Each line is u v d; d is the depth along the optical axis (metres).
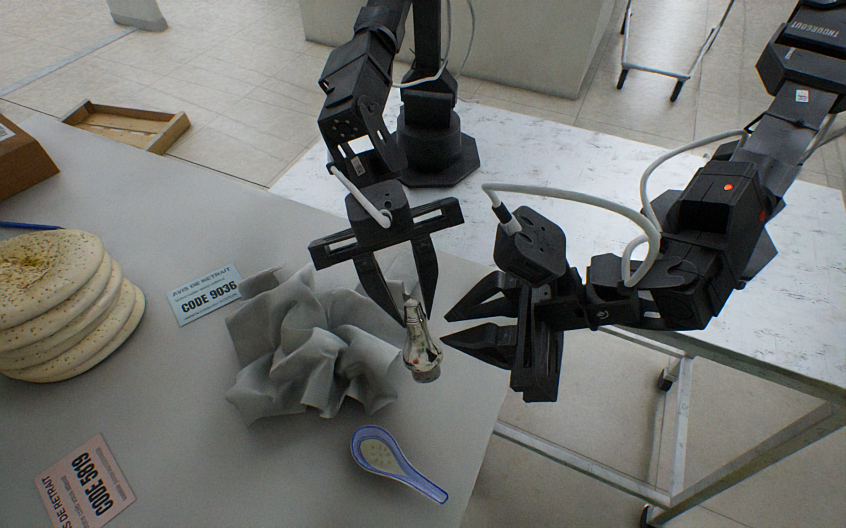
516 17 2.459
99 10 3.463
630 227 0.807
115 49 3.042
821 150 2.331
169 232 0.743
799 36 0.422
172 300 0.653
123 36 3.170
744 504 1.261
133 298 0.617
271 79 2.787
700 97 2.665
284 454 0.516
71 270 0.529
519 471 1.316
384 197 0.353
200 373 0.581
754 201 0.338
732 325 0.674
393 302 0.461
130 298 0.613
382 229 0.344
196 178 0.833
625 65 2.560
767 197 0.349
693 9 3.510
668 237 0.346
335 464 0.509
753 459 0.806
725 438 1.379
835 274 0.738
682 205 0.351
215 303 0.650
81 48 3.050
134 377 0.577
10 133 0.802
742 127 2.464
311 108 2.575
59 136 0.918
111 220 0.761
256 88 2.717
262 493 0.490
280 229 0.749
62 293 0.514
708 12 3.474
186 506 0.481
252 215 0.770
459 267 0.697
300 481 0.498
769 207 0.355
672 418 1.419
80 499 0.484
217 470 0.505
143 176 0.836
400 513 0.478
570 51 2.464
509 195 0.862
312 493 0.490
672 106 2.600
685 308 0.331
